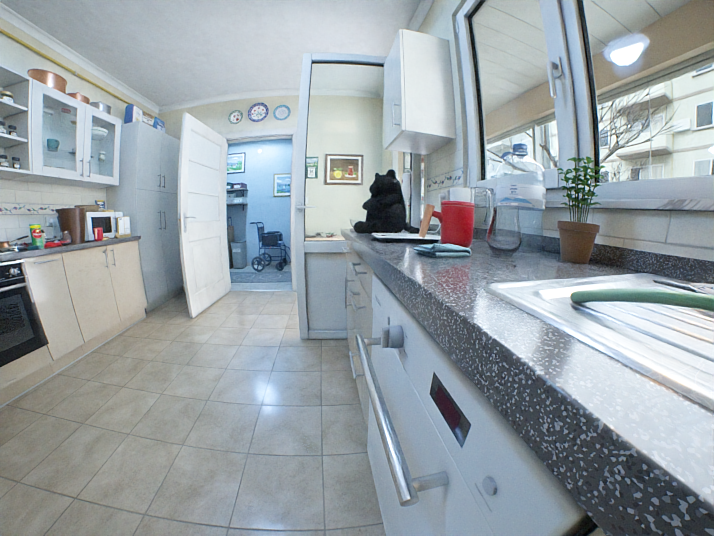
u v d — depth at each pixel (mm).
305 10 1232
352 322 1321
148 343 1501
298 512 564
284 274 4134
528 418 88
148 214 2033
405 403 364
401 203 1012
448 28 995
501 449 127
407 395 356
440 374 240
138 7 833
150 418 824
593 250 465
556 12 399
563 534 65
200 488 572
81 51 968
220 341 1733
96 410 744
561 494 74
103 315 1332
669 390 54
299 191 1642
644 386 60
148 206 2019
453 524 166
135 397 924
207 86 2106
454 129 1157
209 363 1413
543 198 544
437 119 1133
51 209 1107
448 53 1044
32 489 326
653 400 52
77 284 1092
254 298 2837
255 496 598
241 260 4485
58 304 926
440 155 1391
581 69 410
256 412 1050
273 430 947
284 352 1680
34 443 460
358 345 515
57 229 1179
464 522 150
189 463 662
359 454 850
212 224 2518
